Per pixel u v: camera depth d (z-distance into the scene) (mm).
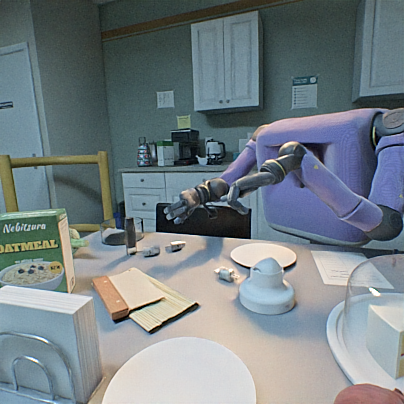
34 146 2469
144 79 2932
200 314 498
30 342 329
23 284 541
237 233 1002
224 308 515
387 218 632
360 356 370
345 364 352
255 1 2430
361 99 2157
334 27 2266
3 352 346
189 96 2798
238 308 513
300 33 2358
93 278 658
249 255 762
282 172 629
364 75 1991
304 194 939
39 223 530
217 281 622
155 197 2452
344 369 347
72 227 2426
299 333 437
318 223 913
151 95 2938
